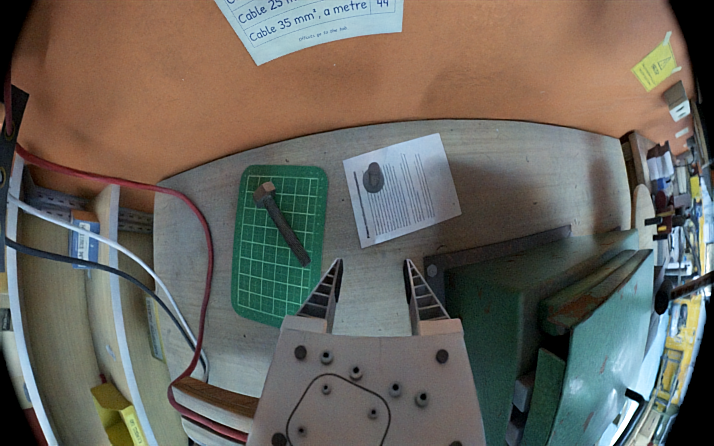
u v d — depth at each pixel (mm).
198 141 320
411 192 333
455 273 260
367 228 334
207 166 379
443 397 66
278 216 323
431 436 54
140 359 472
